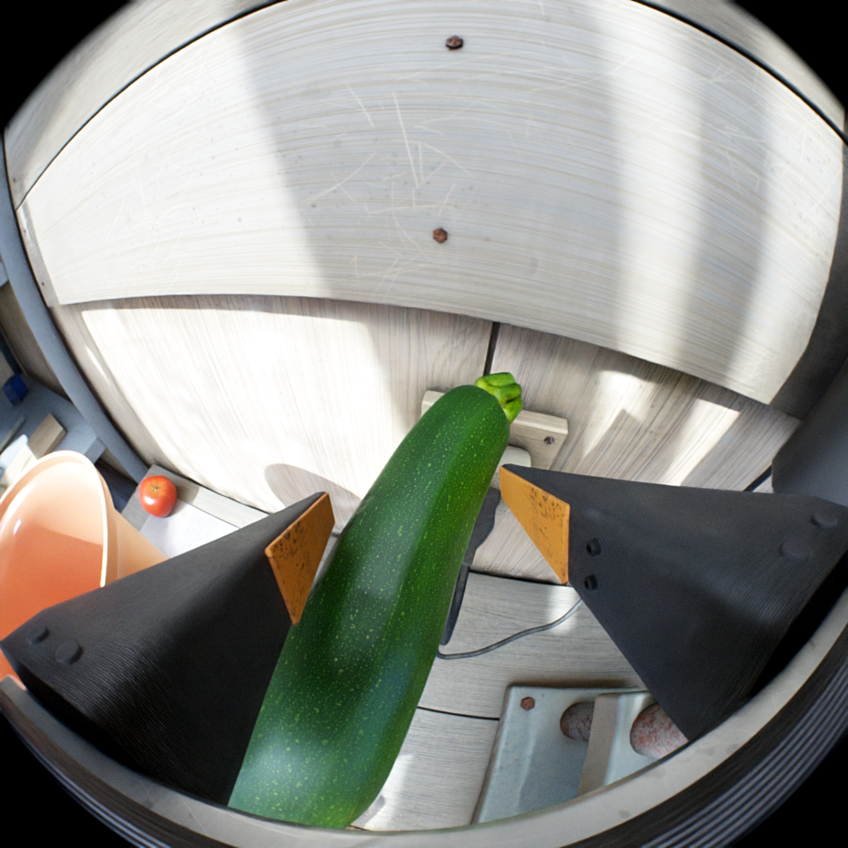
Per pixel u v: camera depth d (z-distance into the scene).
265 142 0.086
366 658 0.067
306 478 0.314
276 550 0.060
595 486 0.065
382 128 0.081
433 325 0.161
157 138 0.077
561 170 0.080
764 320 0.086
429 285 0.124
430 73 0.063
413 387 0.194
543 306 0.119
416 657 0.073
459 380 0.183
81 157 0.072
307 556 0.076
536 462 0.195
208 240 0.122
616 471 0.206
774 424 0.137
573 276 0.107
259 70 0.061
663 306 0.103
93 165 0.079
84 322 0.222
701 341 0.106
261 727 0.051
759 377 0.105
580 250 0.099
